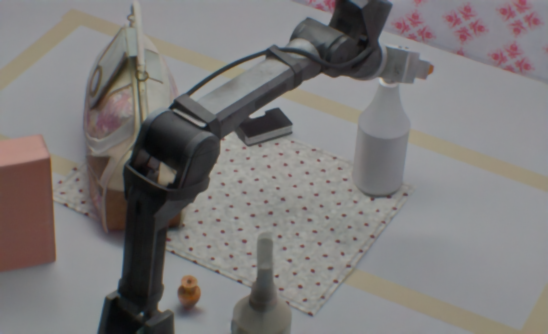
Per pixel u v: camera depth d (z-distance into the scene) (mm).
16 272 2096
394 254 2173
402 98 2497
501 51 2567
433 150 2384
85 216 2203
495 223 2244
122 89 2141
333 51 1838
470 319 2071
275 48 1818
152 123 1699
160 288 1777
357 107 2468
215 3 2707
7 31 2593
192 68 2533
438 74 2562
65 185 2252
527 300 2109
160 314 1789
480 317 2075
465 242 2204
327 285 2105
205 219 2206
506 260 2177
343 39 1848
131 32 2182
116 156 2108
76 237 2163
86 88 2331
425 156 2370
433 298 2101
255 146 2359
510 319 2076
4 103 2420
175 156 1678
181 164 1672
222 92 1748
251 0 2723
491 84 2546
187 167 1672
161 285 1776
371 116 2200
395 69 1973
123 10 2670
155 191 1676
